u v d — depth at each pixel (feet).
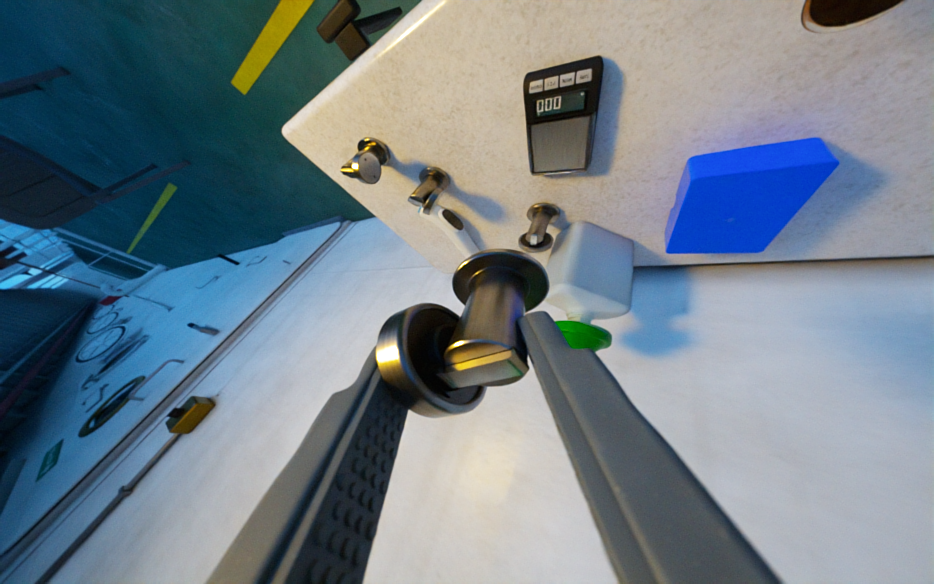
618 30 0.663
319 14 2.236
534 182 1.161
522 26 0.707
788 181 0.738
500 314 0.274
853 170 0.790
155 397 3.368
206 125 3.938
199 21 2.573
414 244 1.997
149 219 9.405
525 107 0.842
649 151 0.906
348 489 0.165
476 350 0.235
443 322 0.334
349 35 0.904
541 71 0.760
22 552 2.534
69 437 3.815
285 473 0.170
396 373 0.238
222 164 4.785
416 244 1.988
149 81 3.464
